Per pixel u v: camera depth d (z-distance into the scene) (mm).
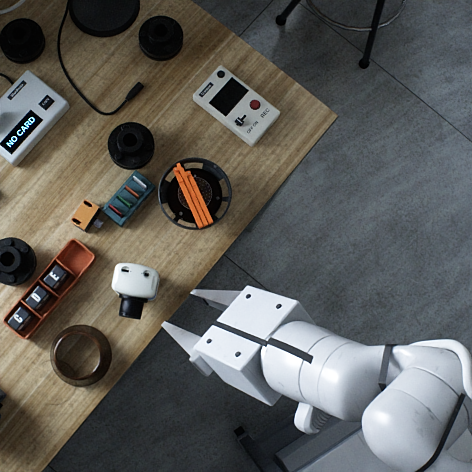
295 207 1996
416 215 2028
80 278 1009
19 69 1060
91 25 1070
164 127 1067
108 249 1029
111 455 1838
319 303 1959
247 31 2070
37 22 1076
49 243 1022
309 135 1087
